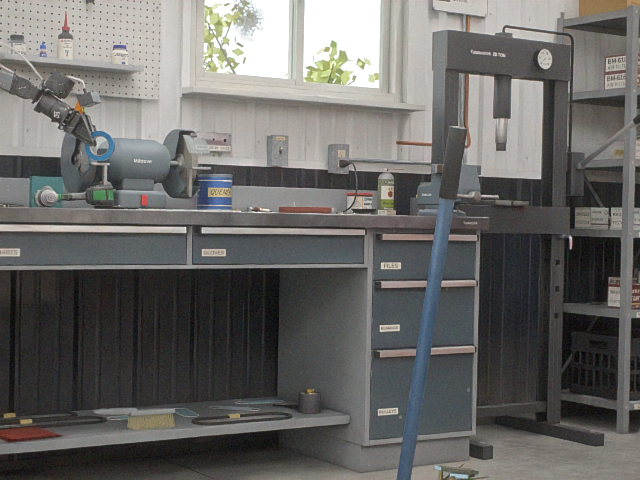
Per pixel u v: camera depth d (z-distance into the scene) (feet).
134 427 13.064
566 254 18.522
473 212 15.926
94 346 14.468
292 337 15.371
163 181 14.389
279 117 15.740
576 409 18.636
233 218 12.919
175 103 14.941
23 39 13.585
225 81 15.344
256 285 15.630
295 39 15.926
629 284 17.077
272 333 15.779
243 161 15.396
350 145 16.276
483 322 17.681
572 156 16.859
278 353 15.652
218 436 15.399
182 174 14.143
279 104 15.697
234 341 15.482
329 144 16.164
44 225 11.834
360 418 14.127
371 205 15.842
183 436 13.138
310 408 14.310
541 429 16.955
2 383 13.882
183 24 14.890
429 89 17.029
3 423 13.158
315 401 14.327
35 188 13.203
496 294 17.798
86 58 14.172
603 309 17.418
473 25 17.418
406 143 16.687
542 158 16.913
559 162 16.779
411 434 7.672
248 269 15.500
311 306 15.007
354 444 14.249
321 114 16.083
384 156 16.649
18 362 13.912
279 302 15.636
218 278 15.332
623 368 17.082
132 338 14.727
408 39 16.722
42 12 13.873
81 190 13.353
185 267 12.761
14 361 13.890
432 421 14.582
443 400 14.662
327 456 14.722
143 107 14.647
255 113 15.495
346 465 14.384
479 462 14.919
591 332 18.361
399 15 16.759
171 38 14.887
